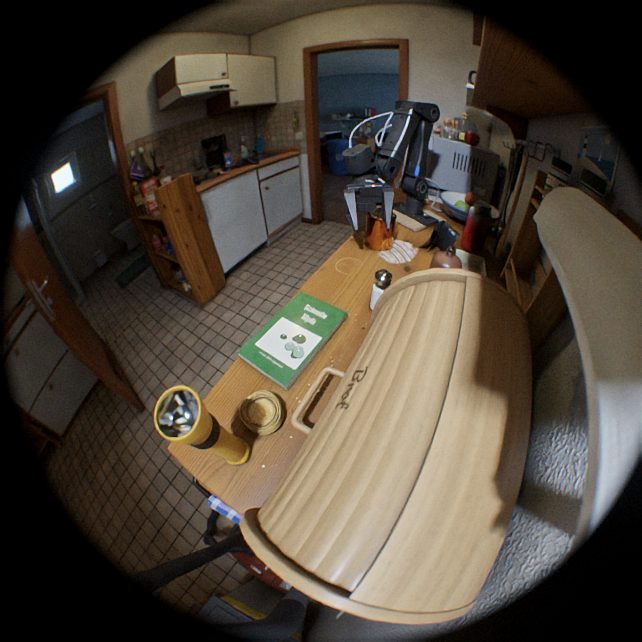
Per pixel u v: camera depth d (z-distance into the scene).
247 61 1.081
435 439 0.142
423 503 0.111
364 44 0.968
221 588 0.447
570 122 0.156
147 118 0.939
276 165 1.863
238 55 0.968
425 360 0.207
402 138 0.509
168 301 1.786
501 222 0.737
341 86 3.748
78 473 0.624
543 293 0.233
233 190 1.581
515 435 0.144
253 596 0.348
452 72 0.912
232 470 0.263
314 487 0.154
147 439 0.971
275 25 0.916
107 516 0.519
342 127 4.590
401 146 0.525
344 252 0.612
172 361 1.367
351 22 0.803
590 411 0.053
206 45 0.820
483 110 0.975
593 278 0.066
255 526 0.143
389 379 0.209
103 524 0.461
